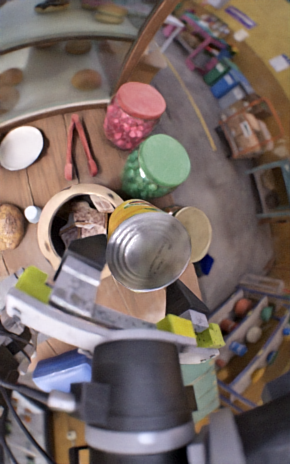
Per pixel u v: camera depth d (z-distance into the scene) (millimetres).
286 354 894
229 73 1494
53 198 233
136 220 126
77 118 309
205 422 628
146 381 52
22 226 283
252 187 2212
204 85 1919
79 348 83
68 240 297
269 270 2430
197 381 496
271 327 1334
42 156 311
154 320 428
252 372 790
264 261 2353
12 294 53
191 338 87
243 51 1220
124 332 73
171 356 69
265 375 826
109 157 383
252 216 2166
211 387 546
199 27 1087
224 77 1609
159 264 142
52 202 226
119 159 395
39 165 309
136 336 71
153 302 428
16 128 271
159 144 275
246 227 2076
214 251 1764
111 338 71
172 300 144
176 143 292
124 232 127
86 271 87
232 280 1924
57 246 308
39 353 284
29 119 274
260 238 2275
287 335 918
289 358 830
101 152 374
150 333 74
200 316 123
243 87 1469
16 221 263
